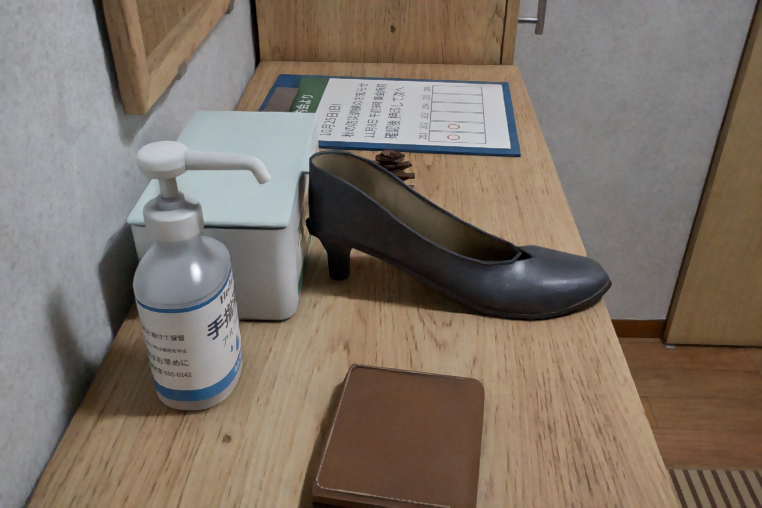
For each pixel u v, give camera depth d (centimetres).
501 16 105.7
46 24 46.7
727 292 187.1
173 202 43.7
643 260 187.7
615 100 164.4
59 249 49.2
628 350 196.4
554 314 58.0
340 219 56.9
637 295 193.9
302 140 64.2
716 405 179.5
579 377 52.6
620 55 158.7
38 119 45.9
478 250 63.4
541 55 159.3
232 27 96.9
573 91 163.5
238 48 100.7
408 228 56.1
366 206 55.8
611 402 50.6
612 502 43.6
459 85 100.5
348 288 61.5
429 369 53.2
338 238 58.0
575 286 58.2
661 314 197.1
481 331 56.9
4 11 41.8
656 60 159.1
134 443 47.2
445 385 49.2
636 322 197.9
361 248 57.7
